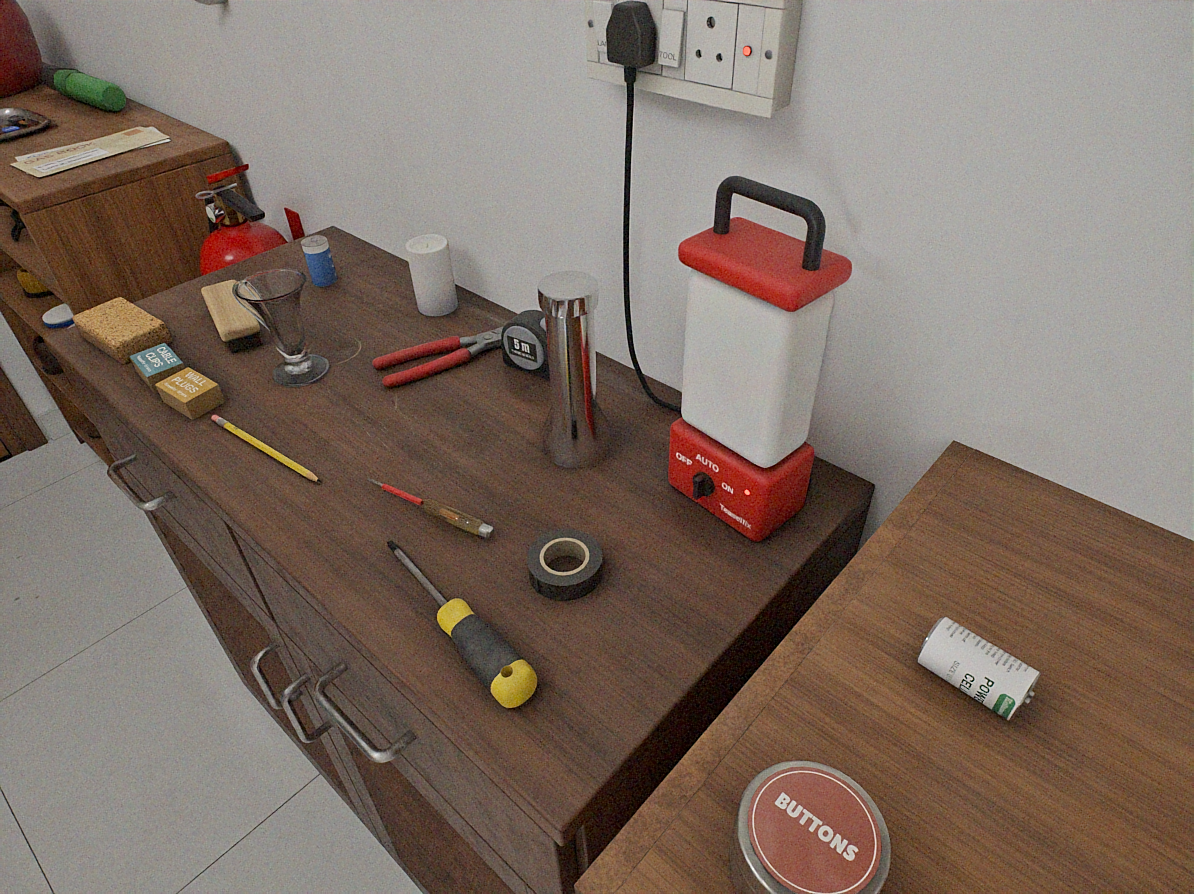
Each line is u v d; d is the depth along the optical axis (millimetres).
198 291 1035
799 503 673
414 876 1123
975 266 552
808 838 352
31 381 2026
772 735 441
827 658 479
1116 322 508
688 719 583
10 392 1990
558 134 767
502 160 844
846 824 356
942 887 378
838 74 551
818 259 515
